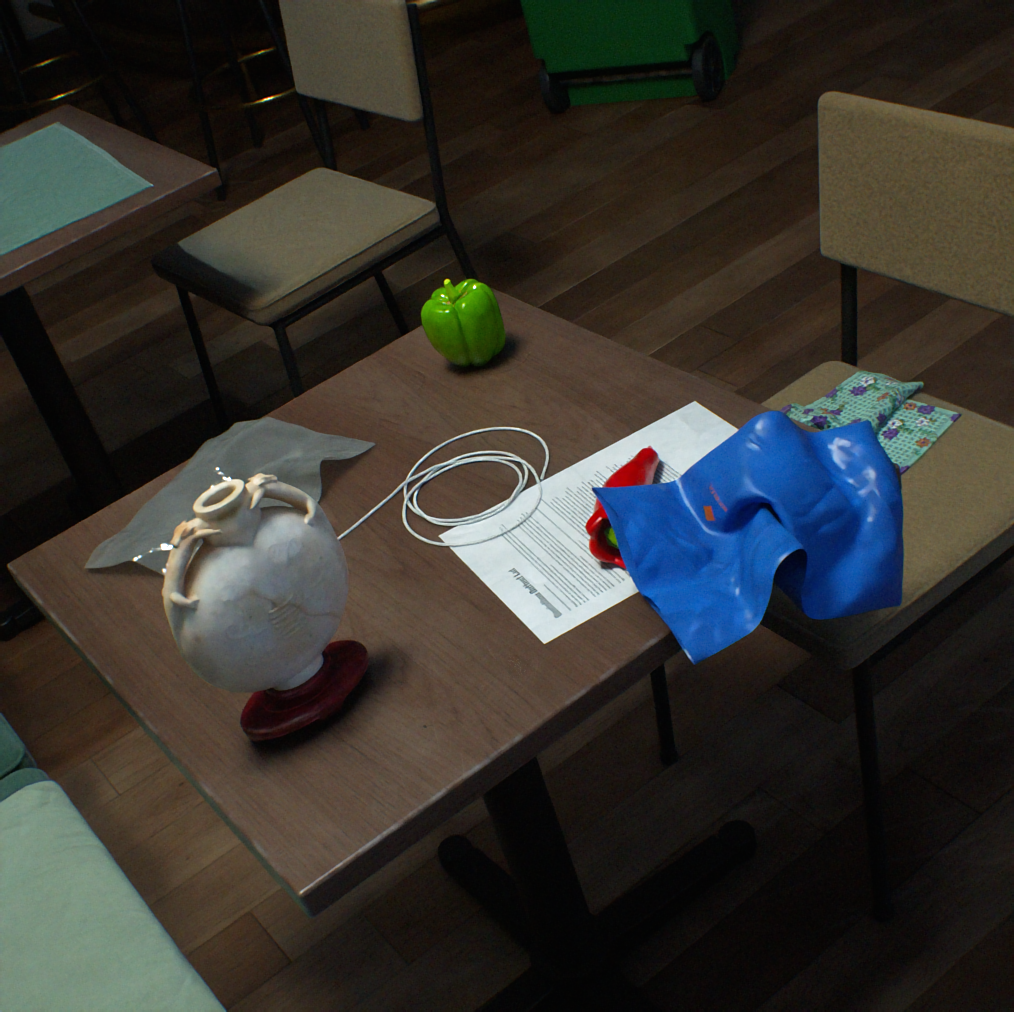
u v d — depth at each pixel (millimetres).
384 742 1246
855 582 1329
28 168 2628
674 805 2112
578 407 1580
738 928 1924
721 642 1252
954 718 2112
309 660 1261
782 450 1322
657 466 1460
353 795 1206
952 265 1803
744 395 2882
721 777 2132
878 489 1344
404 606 1384
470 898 2070
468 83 4602
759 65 4151
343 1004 1981
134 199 2385
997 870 1897
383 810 1184
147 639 1442
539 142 4104
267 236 2876
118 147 2603
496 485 1503
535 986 1859
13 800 1752
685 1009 1849
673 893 1930
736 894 1966
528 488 1485
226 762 1274
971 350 2815
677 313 3191
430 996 1957
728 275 3266
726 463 1331
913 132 1773
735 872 1995
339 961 2039
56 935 1565
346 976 2016
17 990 1519
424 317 1656
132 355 3678
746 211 3482
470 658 1303
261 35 4775
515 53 4711
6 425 3547
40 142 2726
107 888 1606
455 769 1201
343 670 1291
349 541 1489
